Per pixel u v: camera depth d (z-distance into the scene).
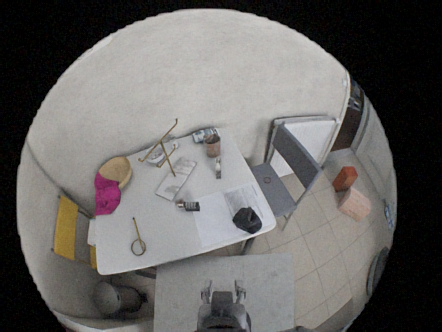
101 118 0.688
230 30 0.453
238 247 1.278
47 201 0.745
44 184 0.728
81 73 0.406
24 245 0.360
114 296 0.867
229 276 0.650
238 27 0.432
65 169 0.828
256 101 0.871
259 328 0.519
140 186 0.806
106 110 0.664
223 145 0.880
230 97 0.819
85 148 0.788
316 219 1.366
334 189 1.489
